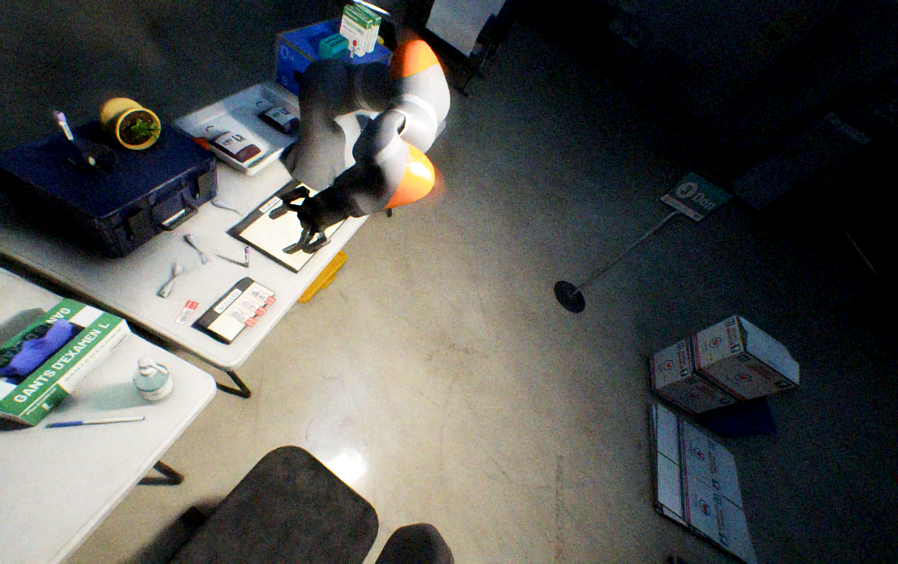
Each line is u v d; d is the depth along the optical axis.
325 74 1.177
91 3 2.559
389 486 1.696
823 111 6.660
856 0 6.202
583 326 2.865
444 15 3.385
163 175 1.041
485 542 1.737
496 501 1.861
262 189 1.371
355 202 0.763
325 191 0.781
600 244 3.639
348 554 1.098
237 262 1.176
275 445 1.598
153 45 2.589
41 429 0.802
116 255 1.023
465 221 2.961
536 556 1.799
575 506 2.024
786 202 7.385
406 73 0.893
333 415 1.762
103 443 0.825
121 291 0.997
